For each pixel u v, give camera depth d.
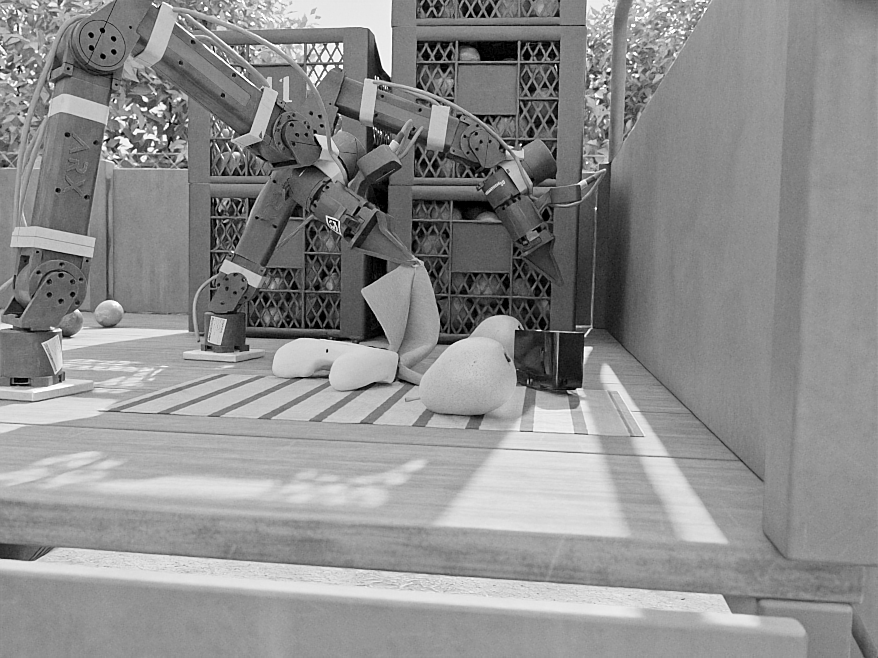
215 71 0.963
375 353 0.947
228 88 0.975
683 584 0.443
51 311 0.845
